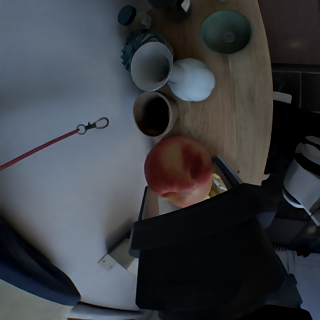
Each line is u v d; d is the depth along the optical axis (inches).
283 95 15.95
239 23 5.45
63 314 3.34
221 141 11.68
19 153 5.46
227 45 7.23
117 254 11.37
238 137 10.48
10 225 4.45
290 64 15.27
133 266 10.89
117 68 11.53
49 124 7.15
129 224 15.34
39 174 6.75
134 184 15.78
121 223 14.11
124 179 14.27
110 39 9.84
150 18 8.75
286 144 19.74
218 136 11.66
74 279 7.91
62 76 7.19
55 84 6.90
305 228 23.87
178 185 4.43
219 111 10.58
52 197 7.57
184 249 2.28
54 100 7.14
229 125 10.56
